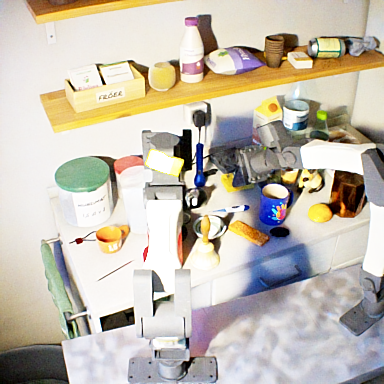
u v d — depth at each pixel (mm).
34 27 1313
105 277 1362
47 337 2033
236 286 1481
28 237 1708
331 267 1646
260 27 1612
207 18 1517
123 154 1681
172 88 1440
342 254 1630
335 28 1737
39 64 1381
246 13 1561
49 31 1332
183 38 1400
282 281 1495
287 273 1554
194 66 1432
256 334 1217
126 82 1348
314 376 1114
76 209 1481
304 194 1647
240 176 1399
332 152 1127
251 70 1498
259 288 1536
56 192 1635
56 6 1147
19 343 1986
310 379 1108
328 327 1227
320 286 1338
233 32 1583
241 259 1415
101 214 1519
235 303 1298
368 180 1051
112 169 1696
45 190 1631
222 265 1397
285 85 1796
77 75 1367
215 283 1432
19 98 1414
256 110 1710
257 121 1727
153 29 1466
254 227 1521
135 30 1445
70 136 1558
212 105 1716
